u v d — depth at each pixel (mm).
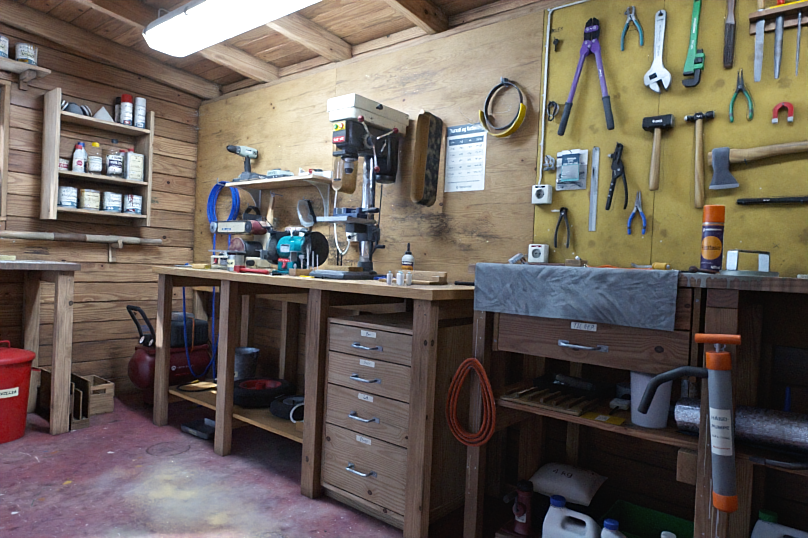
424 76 2552
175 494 2110
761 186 1694
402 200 2625
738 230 1731
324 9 2658
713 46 1786
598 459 2111
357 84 2834
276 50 3178
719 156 1746
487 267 1752
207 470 2362
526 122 2212
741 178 1729
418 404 1797
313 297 2139
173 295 3756
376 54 2769
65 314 2735
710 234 1527
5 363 2536
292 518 1963
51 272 2800
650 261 1900
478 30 2366
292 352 3240
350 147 2355
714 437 1298
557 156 2115
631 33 1953
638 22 1938
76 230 3258
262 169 3348
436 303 1797
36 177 3082
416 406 1802
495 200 2298
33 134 3062
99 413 3091
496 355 2225
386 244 2686
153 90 3583
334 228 2850
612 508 1834
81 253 3285
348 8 2627
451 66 2455
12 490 2085
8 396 2571
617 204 1974
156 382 2944
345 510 2044
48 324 3171
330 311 3096
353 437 2033
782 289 1256
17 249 3027
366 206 2470
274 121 3279
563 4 2120
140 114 3339
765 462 1267
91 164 3144
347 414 2055
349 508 2062
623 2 1973
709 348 1353
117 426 2895
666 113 1874
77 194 3252
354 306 2820
